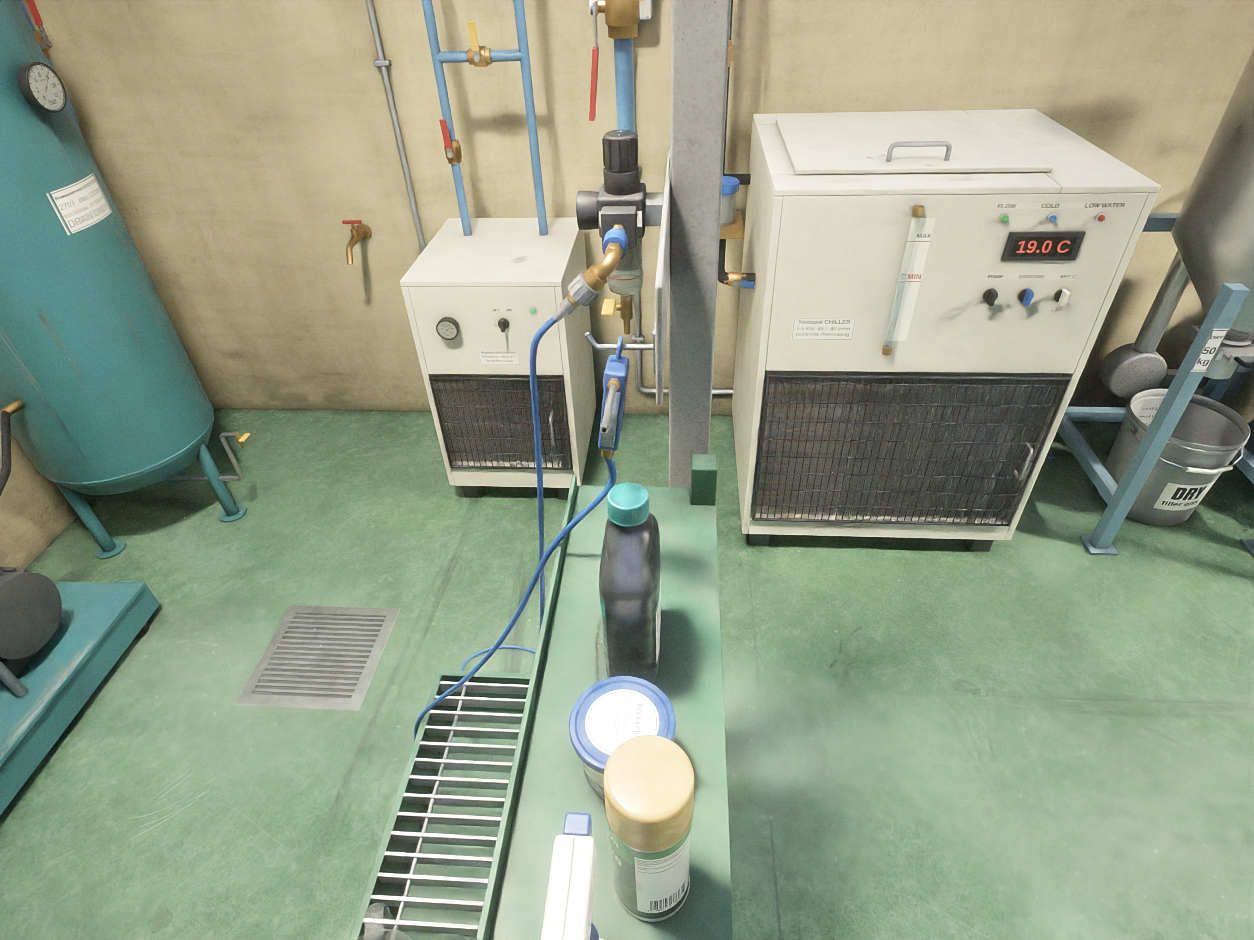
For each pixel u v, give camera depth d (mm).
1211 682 1817
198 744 1767
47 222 1706
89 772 1718
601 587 666
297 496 2510
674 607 838
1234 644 1906
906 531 2128
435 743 1206
